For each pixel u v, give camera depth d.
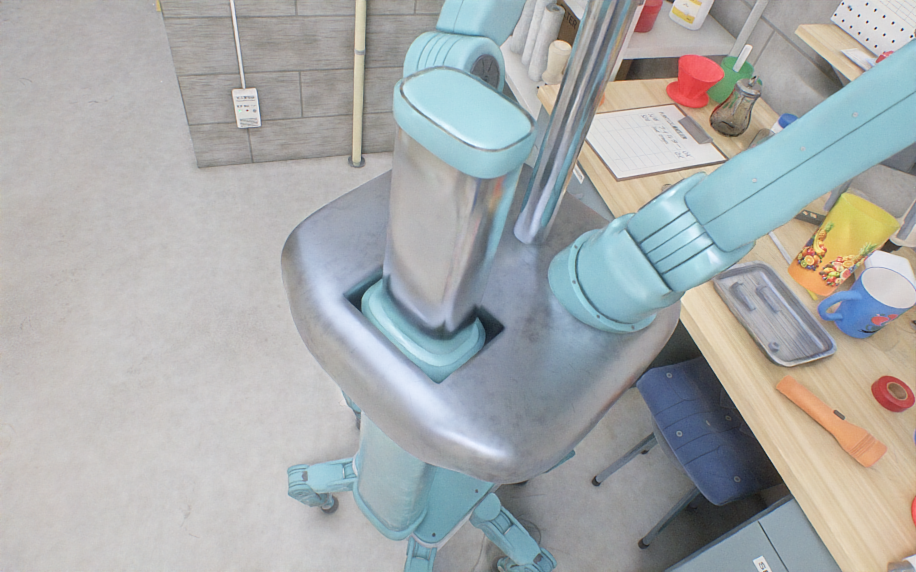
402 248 0.668
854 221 0.779
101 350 1.760
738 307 1.078
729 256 0.650
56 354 1.732
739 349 1.021
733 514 1.732
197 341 1.826
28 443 1.565
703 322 1.047
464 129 0.520
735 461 1.247
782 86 1.503
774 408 0.955
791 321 1.076
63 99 2.424
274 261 2.063
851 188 1.371
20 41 2.620
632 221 0.698
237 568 1.455
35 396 1.646
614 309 0.770
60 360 1.722
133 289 1.908
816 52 1.403
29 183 2.120
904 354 1.070
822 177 0.553
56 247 1.966
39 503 1.480
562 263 0.821
